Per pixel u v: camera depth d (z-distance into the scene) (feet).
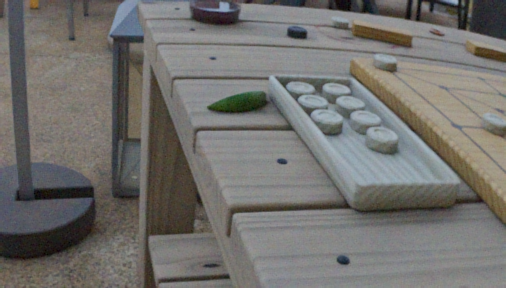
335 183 1.092
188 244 2.575
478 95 1.512
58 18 7.705
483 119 1.293
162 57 1.729
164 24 2.043
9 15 2.834
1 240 3.161
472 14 6.627
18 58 2.971
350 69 1.684
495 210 1.035
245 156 1.188
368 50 1.952
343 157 1.172
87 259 3.256
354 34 2.099
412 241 0.955
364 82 1.601
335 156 1.086
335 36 2.069
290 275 0.870
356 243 0.945
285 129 1.335
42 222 3.226
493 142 1.222
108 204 3.738
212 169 1.149
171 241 2.589
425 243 0.951
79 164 4.168
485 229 0.996
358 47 1.969
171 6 2.301
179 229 2.728
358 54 1.889
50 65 5.982
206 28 2.020
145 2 2.351
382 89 1.498
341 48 1.936
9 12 2.825
